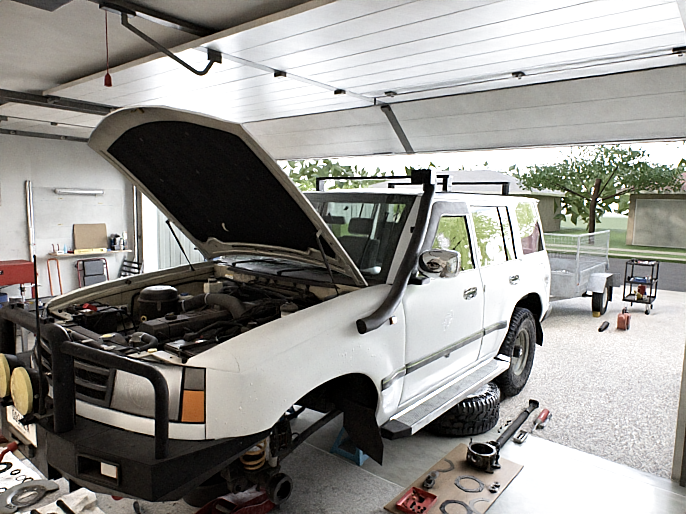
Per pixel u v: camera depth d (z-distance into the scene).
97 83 3.396
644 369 5.359
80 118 4.943
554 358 5.676
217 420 1.908
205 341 2.227
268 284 3.311
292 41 2.402
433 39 2.322
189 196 3.075
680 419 3.149
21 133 6.114
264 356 2.010
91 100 4.002
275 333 2.113
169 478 1.761
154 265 7.594
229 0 2.189
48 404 2.163
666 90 2.790
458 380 3.535
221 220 3.142
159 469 1.734
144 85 3.421
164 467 1.745
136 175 3.105
